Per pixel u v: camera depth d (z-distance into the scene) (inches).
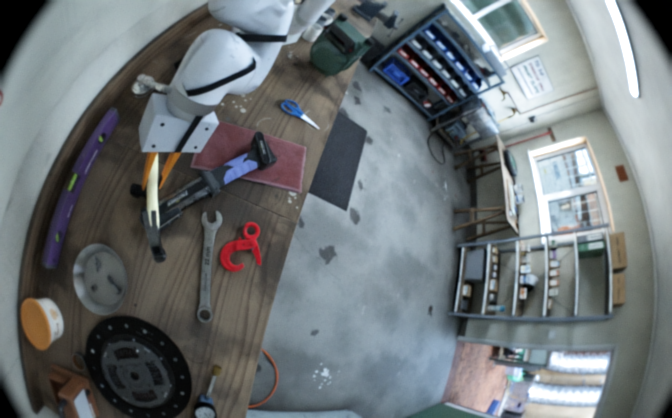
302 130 25.08
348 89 80.47
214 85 8.02
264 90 22.91
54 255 8.36
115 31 6.42
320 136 26.36
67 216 9.81
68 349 7.83
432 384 84.78
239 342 18.14
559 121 79.21
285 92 24.44
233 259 19.22
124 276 13.21
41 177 6.50
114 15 4.93
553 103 72.20
